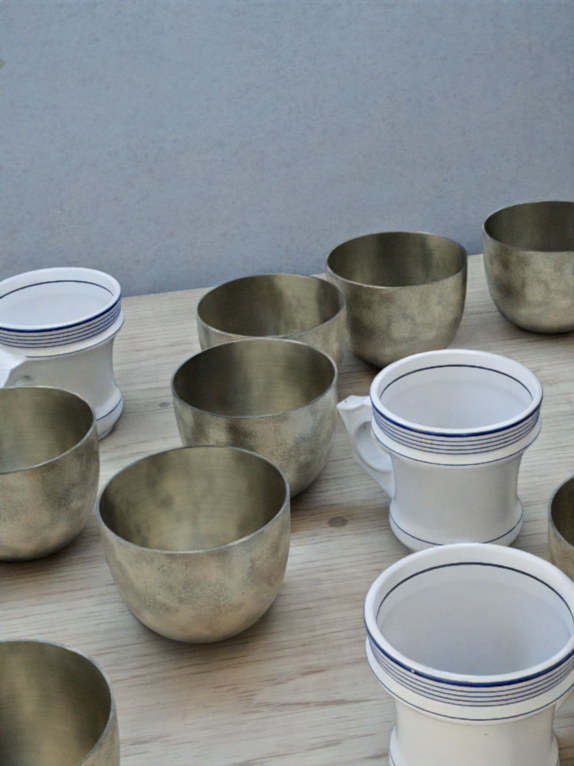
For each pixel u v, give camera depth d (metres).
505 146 0.923
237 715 0.549
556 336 0.824
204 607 0.553
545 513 0.660
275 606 0.609
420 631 0.506
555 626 0.489
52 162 0.879
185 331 0.862
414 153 0.915
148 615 0.565
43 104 0.860
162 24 0.848
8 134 0.866
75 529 0.639
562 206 0.842
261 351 0.703
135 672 0.576
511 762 0.470
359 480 0.696
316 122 0.894
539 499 0.671
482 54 0.890
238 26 0.856
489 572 0.504
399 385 0.635
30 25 0.836
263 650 0.583
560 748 0.521
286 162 0.904
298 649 0.582
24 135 0.868
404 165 0.918
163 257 0.922
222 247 0.926
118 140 0.879
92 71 0.855
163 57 0.858
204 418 0.637
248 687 0.563
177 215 0.910
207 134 0.886
